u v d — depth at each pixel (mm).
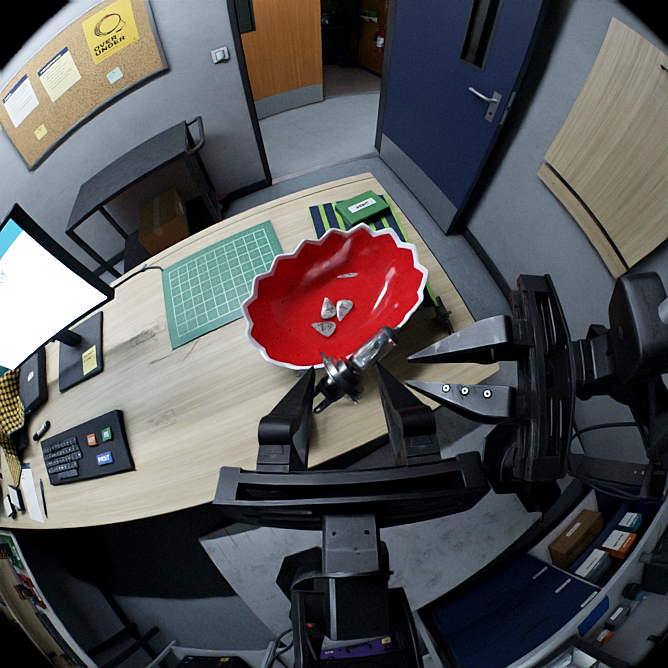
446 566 492
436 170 1441
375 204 592
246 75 947
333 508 114
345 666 56
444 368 500
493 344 163
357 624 73
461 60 722
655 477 155
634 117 258
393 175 1902
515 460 163
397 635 80
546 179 859
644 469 222
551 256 1097
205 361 497
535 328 163
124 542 1033
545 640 320
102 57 321
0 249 140
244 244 578
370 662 59
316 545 515
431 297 541
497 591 815
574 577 567
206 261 565
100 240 1382
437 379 493
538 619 464
